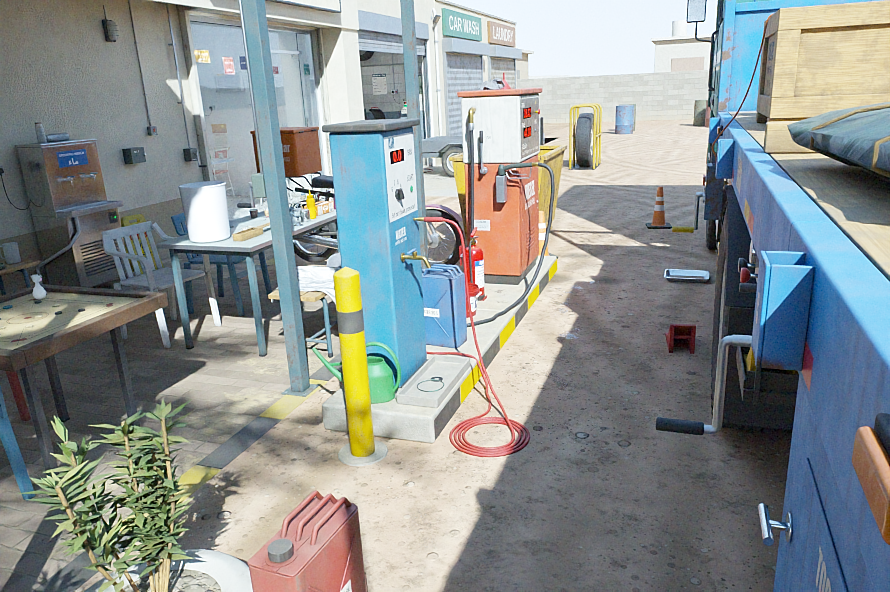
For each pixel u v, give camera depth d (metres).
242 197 11.576
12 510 2.843
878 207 1.118
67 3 6.009
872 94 2.564
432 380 3.525
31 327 2.990
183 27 7.314
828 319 0.737
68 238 5.675
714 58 6.974
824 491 0.935
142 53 6.856
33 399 2.892
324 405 3.351
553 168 7.159
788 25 2.586
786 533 1.182
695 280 5.529
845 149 1.252
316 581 1.839
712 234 6.215
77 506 2.849
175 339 4.800
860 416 0.587
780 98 2.668
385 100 15.106
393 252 3.289
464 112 4.904
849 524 0.796
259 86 3.338
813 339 0.812
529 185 5.241
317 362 4.267
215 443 3.319
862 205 1.140
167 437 1.925
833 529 0.871
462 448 3.153
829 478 0.910
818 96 2.624
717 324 3.495
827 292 0.750
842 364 0.662
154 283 4.531
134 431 1.989
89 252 5.860
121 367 3.348
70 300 3.379
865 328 0.598
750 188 1.752
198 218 4.234
